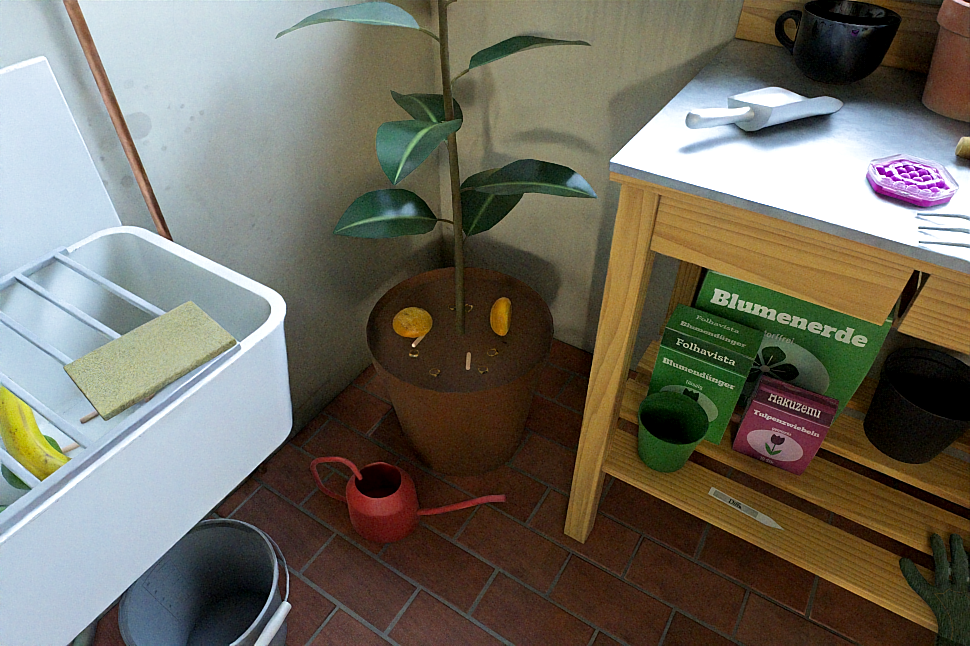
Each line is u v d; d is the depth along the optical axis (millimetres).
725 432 1079
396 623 1087
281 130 1045
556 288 1515
